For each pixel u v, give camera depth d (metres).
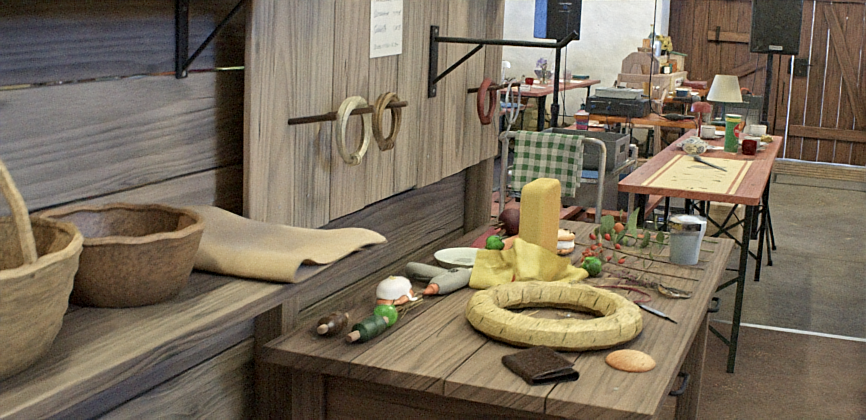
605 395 1.430
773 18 5.476
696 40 10.091
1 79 1.134
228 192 1.629
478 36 2.446
